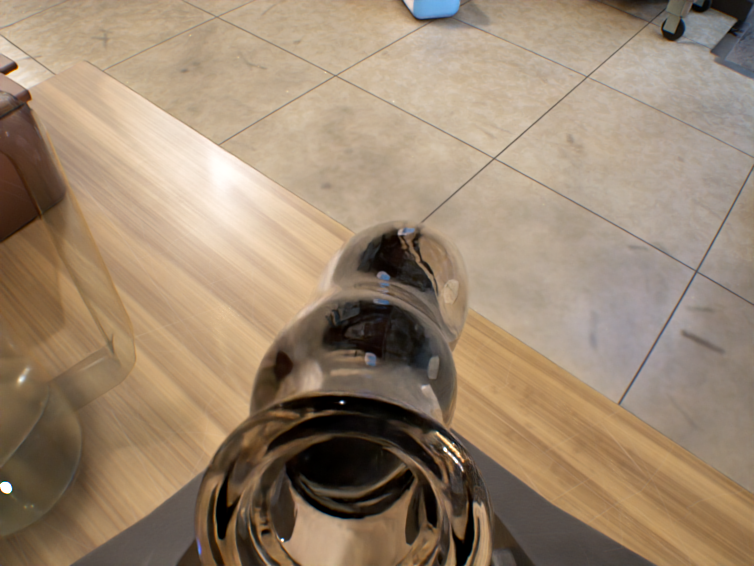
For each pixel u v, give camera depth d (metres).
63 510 0.268
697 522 0.276
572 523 0.081
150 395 0.310
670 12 2.000
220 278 0.363
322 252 0.380
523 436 0.304
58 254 0.370
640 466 0.295
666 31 2.066
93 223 0.389
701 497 0.285
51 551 0.255
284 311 0.349
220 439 0.296
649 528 0.274
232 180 0.421
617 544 0.075
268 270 0.369
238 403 0.310
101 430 0.295
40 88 0.491
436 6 2.002
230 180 0.421
